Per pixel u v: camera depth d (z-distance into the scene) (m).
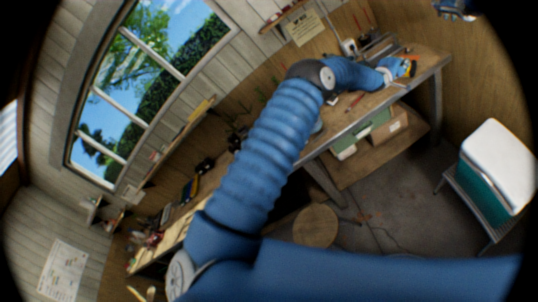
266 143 0.272
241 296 0.177
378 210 1.299
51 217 1.552
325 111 1.024
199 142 1.599
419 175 1.177
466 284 0.072
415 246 0.974
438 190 1.018
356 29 1.057
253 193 0.256
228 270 0.212
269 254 0.213
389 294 0.109
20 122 0.806
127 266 2.057
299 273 0.175
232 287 0.191
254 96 1.384
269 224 1.714
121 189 1.823
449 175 0.784
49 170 1.377
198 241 0.235
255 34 1.049
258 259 0.220
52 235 1.462
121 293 1.914
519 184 0.292
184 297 0.162
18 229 1.006
